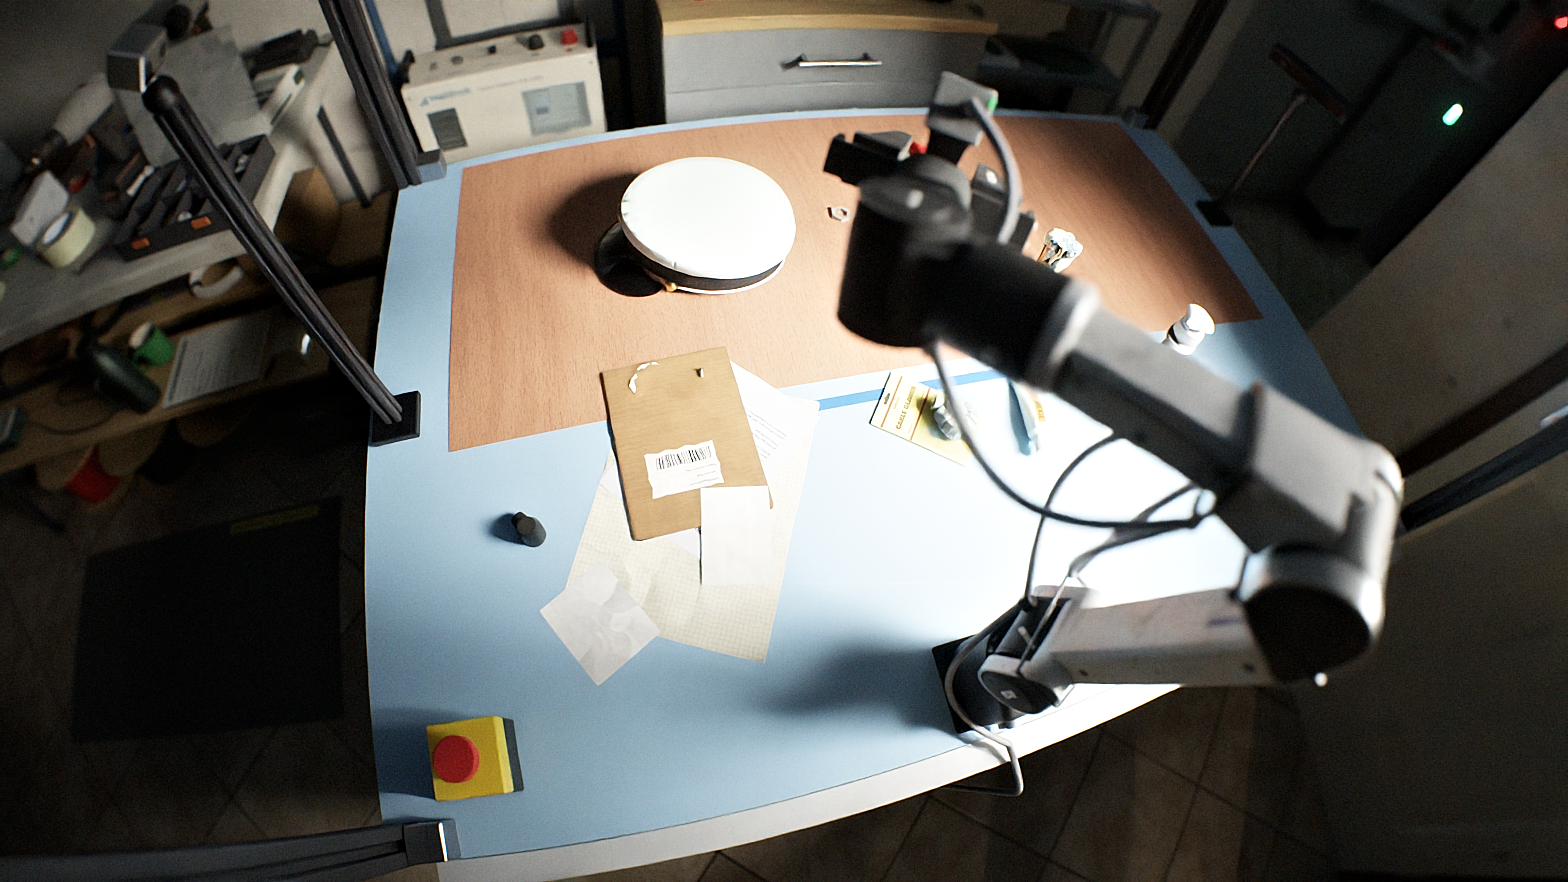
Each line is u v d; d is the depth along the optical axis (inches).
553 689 21.94
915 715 22.33
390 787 19.73
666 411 26.98
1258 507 8.12
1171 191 37.96
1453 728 32.28
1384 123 64.83
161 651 46.08
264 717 45.11
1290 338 32.83
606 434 26.58
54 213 29.37
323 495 54.95
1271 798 46.78
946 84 12.89
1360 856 40.33
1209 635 11.36
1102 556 25.50
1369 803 40.24
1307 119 71.44
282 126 33.43
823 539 25.15
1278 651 8.64
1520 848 24.19
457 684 21.68
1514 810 25.50
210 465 55.23
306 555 52.06
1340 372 42.67
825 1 38.31
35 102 31.14
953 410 12.43
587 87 45.51
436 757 17.75
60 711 41.38
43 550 48.41
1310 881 42.72
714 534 24.83
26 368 43.38
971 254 10.18
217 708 44.72
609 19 49.08
